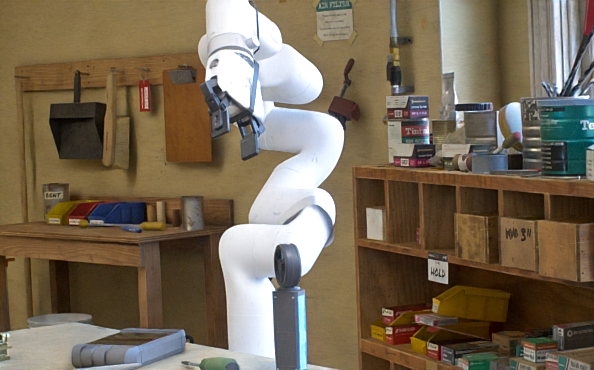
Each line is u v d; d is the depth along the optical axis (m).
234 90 2.402
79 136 5.532
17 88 5.744
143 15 5.326
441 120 3.981
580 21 4.410
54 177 5.748
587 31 3.327
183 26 5.186
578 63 3.345
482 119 3.745
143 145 5.375
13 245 5.271
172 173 5.278
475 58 4.543
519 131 3.580
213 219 5.120
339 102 4.623
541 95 4.467
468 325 3.826
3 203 5.993
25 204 5.772
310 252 2.687
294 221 2.690
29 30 5.795
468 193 3.547
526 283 3.865
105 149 5.349
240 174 5.044
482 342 3.728
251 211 2.791
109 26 5.459
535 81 4.469
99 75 5.486
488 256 3.381
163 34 5.260
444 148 3.761
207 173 5.155
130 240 4.807
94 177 5.579
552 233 3.085
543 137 3.199
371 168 3.991
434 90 4.455
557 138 3.161
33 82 5.766
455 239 3.531
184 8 5.176
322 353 4.845
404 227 3.934
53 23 5.687
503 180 3.341
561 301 3.710
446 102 4.015
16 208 5.934
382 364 4.150
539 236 3.133
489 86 4.596
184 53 5.192
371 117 4.631
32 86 5.772
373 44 4.604
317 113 2.890
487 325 3.844
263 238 2.680
